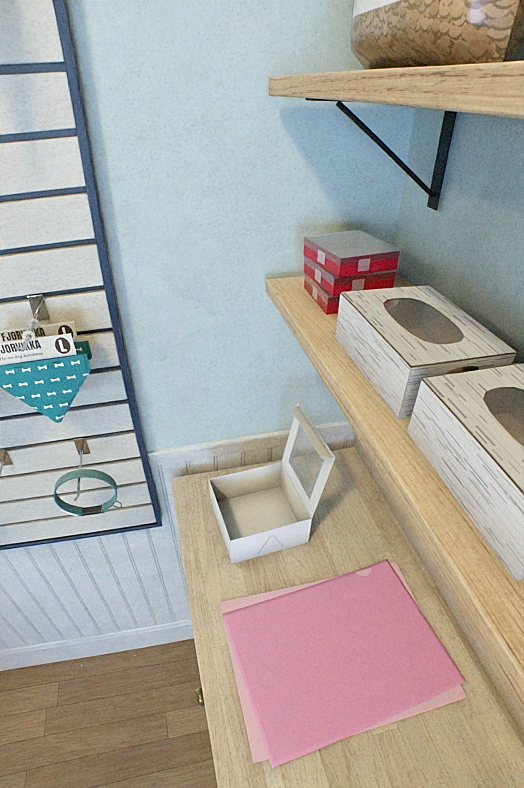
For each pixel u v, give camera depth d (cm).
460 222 58.8
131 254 68.0
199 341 80.6
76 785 116.0
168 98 55.8
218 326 79.6
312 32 54.5
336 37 55.4
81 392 78.1
